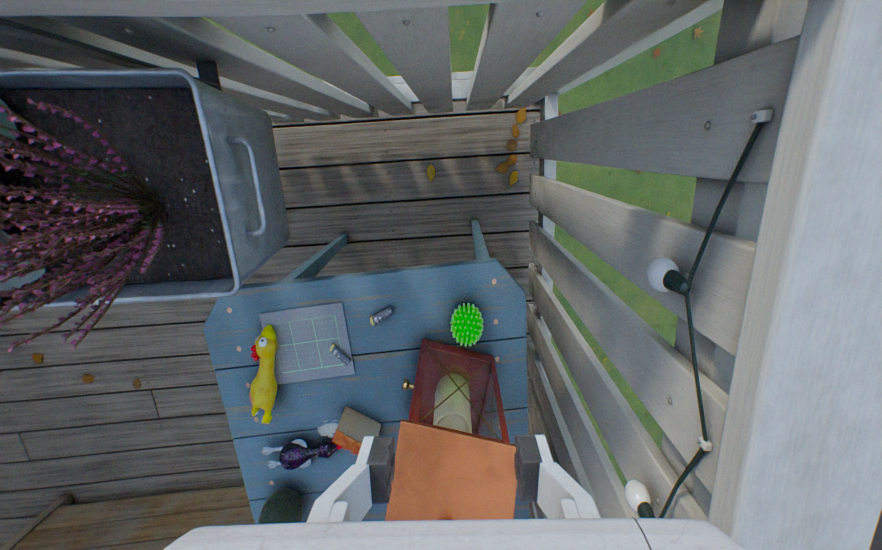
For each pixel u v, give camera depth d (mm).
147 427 1561
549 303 1054
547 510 144
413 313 678
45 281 282
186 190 358
